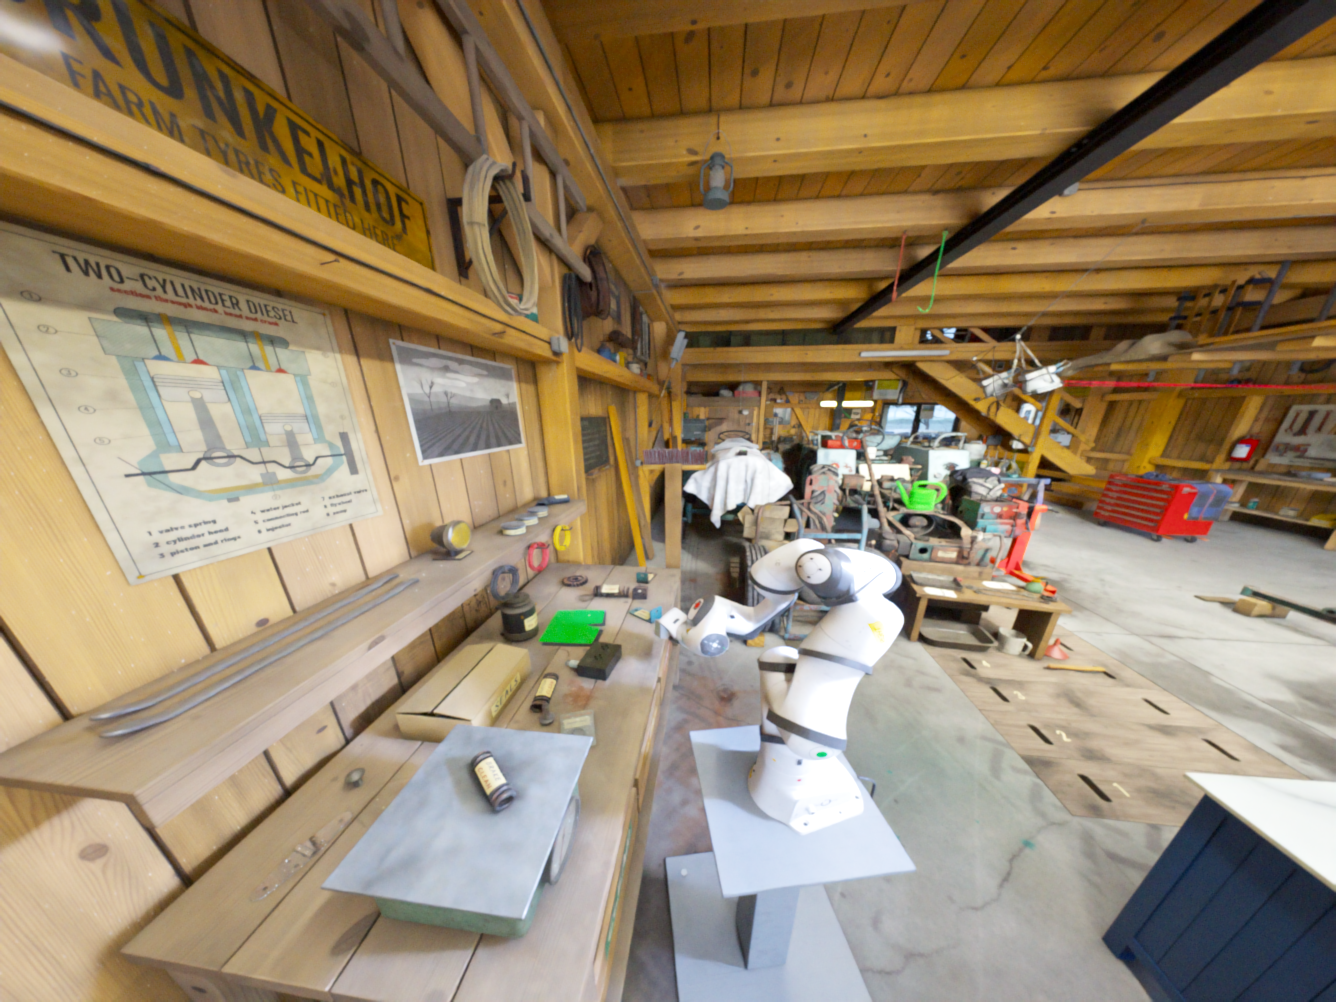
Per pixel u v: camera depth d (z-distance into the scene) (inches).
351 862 20.28
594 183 71.77
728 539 169.09
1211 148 85.14
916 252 133.64
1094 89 67.40
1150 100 62.35
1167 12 56.28
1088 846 48.94
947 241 113.62
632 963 38.57
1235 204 95.22
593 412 99.63
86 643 19.80
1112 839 49.74
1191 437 217.03
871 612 24.30
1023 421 240.84
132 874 21.72
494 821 22.31
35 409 18.04
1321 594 116.96
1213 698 74.33
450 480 46.66
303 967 20.08
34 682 18.30
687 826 51.38
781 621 102.15
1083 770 59.40
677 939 40.05
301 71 28.63
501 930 20.52
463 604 50.09
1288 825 28.86
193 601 23.84
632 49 61.81
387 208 36.15
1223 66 52.13
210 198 19.78
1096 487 231.46
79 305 19.08
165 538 22.43
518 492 63.00
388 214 36.28
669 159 77.79
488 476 54.46
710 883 44.83
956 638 94.15
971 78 67.27
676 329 207.13
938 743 64.27
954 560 100.95
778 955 37.51
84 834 19.97
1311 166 91.42
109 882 20.88
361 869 19.97
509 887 19.20
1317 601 112.61
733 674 81.38
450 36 37.16
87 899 20.15
